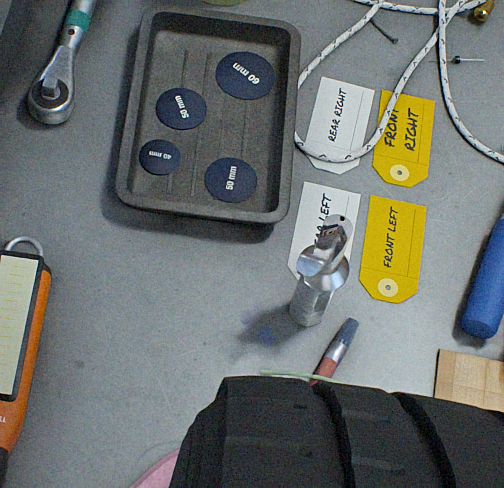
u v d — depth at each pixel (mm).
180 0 1242
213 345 1055
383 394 445
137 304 1065
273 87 1197
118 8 1226
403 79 1218
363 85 1217
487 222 1154
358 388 459
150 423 1012
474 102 1224
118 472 988
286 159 1124
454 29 1269
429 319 1094
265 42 1219
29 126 1143
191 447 421
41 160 1126
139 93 1140
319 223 1128
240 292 1084
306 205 1136
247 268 1097
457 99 1223
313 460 359
